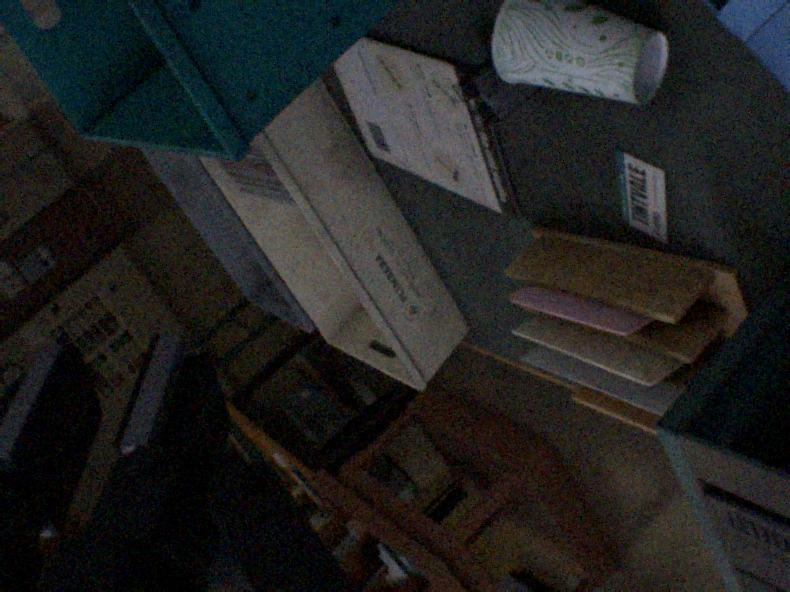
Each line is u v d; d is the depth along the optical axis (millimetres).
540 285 835
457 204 1027
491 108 709
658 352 746
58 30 852
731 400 598
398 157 1044
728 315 733
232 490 130
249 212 1344
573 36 581
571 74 593
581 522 4122
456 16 762
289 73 522
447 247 1136
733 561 640
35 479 153
